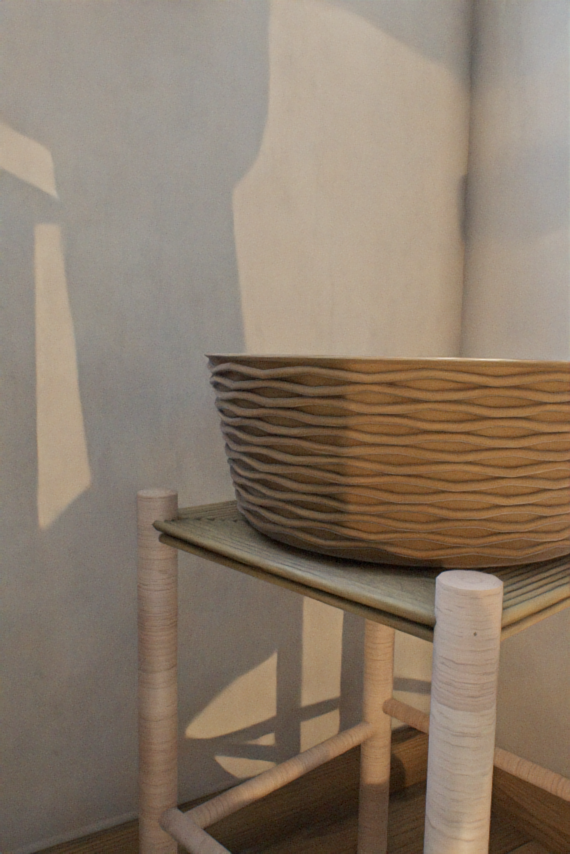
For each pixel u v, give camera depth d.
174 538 0.522
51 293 0.637
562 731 0.790
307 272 0.775
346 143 0.785
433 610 0.359
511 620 0.356
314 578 0.410
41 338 0.637
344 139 0.784
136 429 0.691
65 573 0.668
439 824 0.349
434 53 0.837
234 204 0.722
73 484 0.664
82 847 0.694
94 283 0.656
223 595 0.759
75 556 0.671
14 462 0.634
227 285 0.727
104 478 0.679
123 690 0.710
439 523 0.404
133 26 0.651
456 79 0.859
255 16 0.714
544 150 0.783
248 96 0.718
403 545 0.414
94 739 0.699
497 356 0.852
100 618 0.690
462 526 0.404
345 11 0.768
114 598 0.696
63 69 0.623
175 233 0.692
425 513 0.403
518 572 0.429
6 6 0.594
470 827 0.343
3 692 0.648
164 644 0.544
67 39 0.623
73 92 0.630
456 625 0.335
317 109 0.762
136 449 0.693
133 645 0.711
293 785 0.823
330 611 0.837
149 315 0.687
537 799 0.812
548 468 0.403
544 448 0.400
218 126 0.705
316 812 0.845
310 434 0.413
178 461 0.717
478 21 0.857
